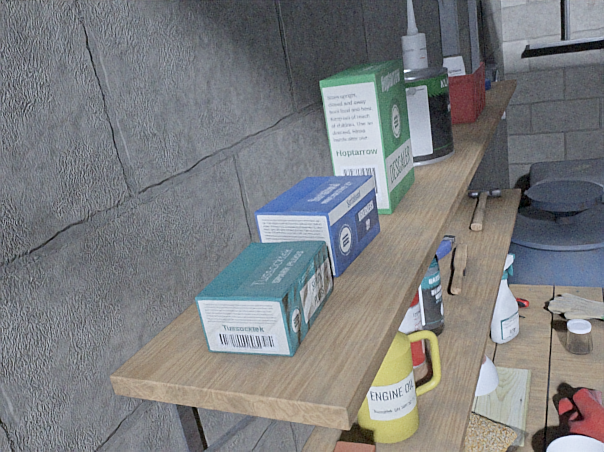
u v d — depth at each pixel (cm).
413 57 117.7
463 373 103.6
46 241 48.0
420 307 113.4
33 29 47.0
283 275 54.3
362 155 81.0
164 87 62.0
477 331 115.6
